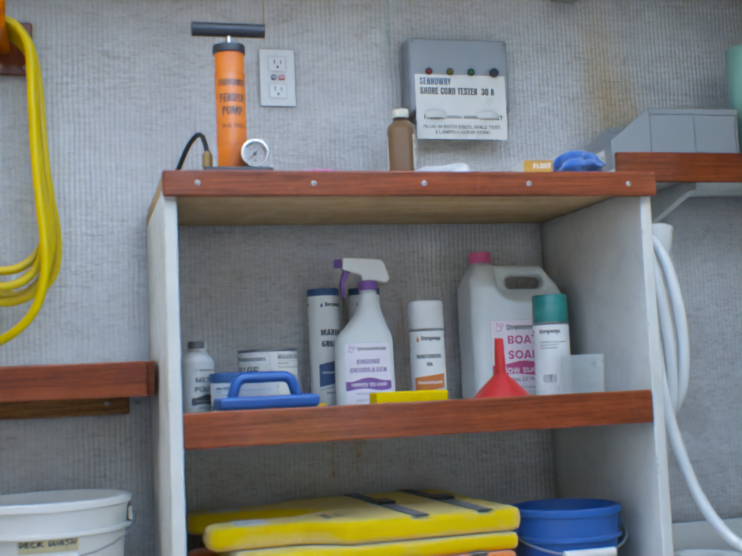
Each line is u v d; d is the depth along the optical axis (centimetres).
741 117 230.4
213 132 220.0
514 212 218.2
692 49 249.7
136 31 218.1
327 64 227.5
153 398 203.6
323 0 228.6
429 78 226.4
